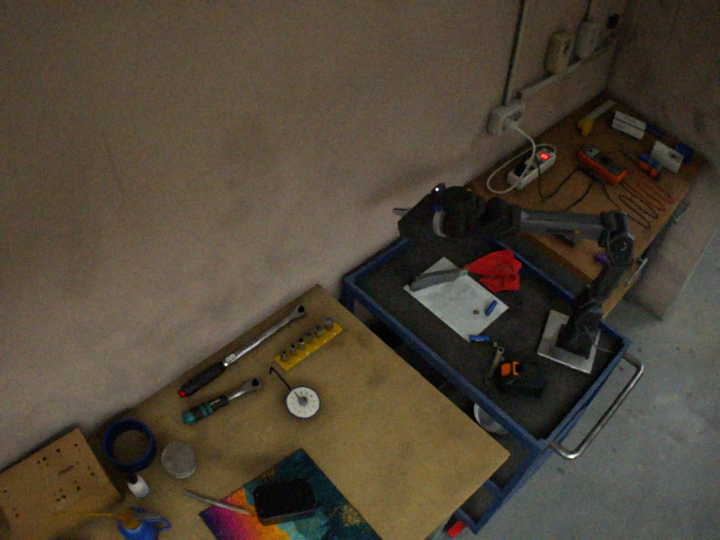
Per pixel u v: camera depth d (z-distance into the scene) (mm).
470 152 1757
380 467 1264
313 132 1222
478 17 1368
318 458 1276
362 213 1540
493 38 1471
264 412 1346
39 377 1063
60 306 1008
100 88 818
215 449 1282
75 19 715
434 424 1333
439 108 1496
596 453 2202
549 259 1740
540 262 1777
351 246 1600
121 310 1132
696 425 2254
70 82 773
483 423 1728
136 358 1248
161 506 1186
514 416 1397
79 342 1095
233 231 1234
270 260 1385
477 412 1752
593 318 1384
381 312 1565
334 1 1033
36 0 652
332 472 1255
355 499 1215
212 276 1272
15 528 1016
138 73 850
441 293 1640
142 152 950
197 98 963
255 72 1016
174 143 987
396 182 1565
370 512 1196
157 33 828
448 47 1361
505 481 1618
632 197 1854
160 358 1308
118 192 962
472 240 1771
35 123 770
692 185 1958
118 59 809
